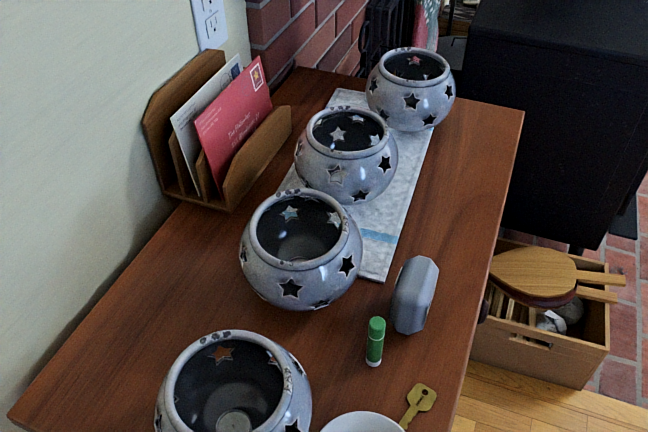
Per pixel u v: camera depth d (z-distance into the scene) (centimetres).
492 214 68.1
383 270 61.2
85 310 62.8
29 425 48.9
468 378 137.9
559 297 125.7
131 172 64.5
